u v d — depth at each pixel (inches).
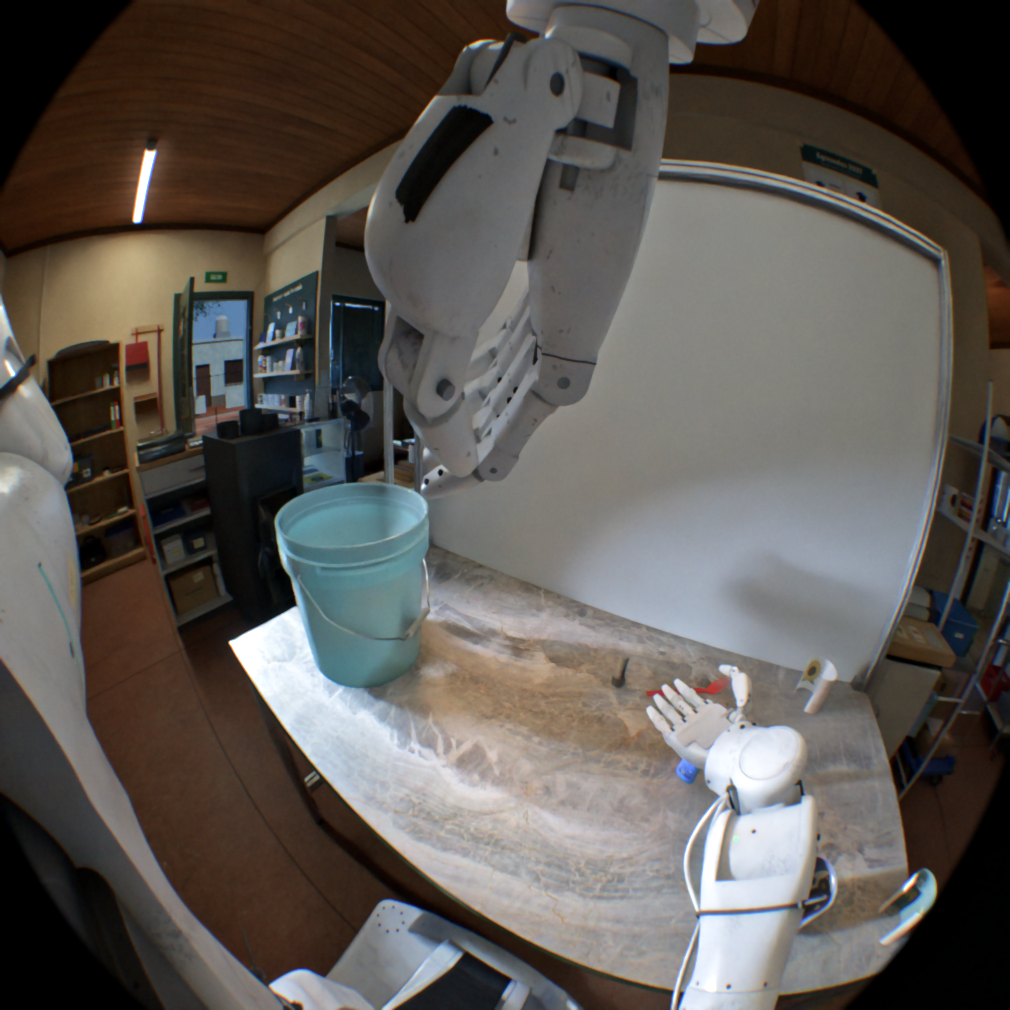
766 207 17.93
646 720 22.27
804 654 23.42
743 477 25.10
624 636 31.37
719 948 3.71
